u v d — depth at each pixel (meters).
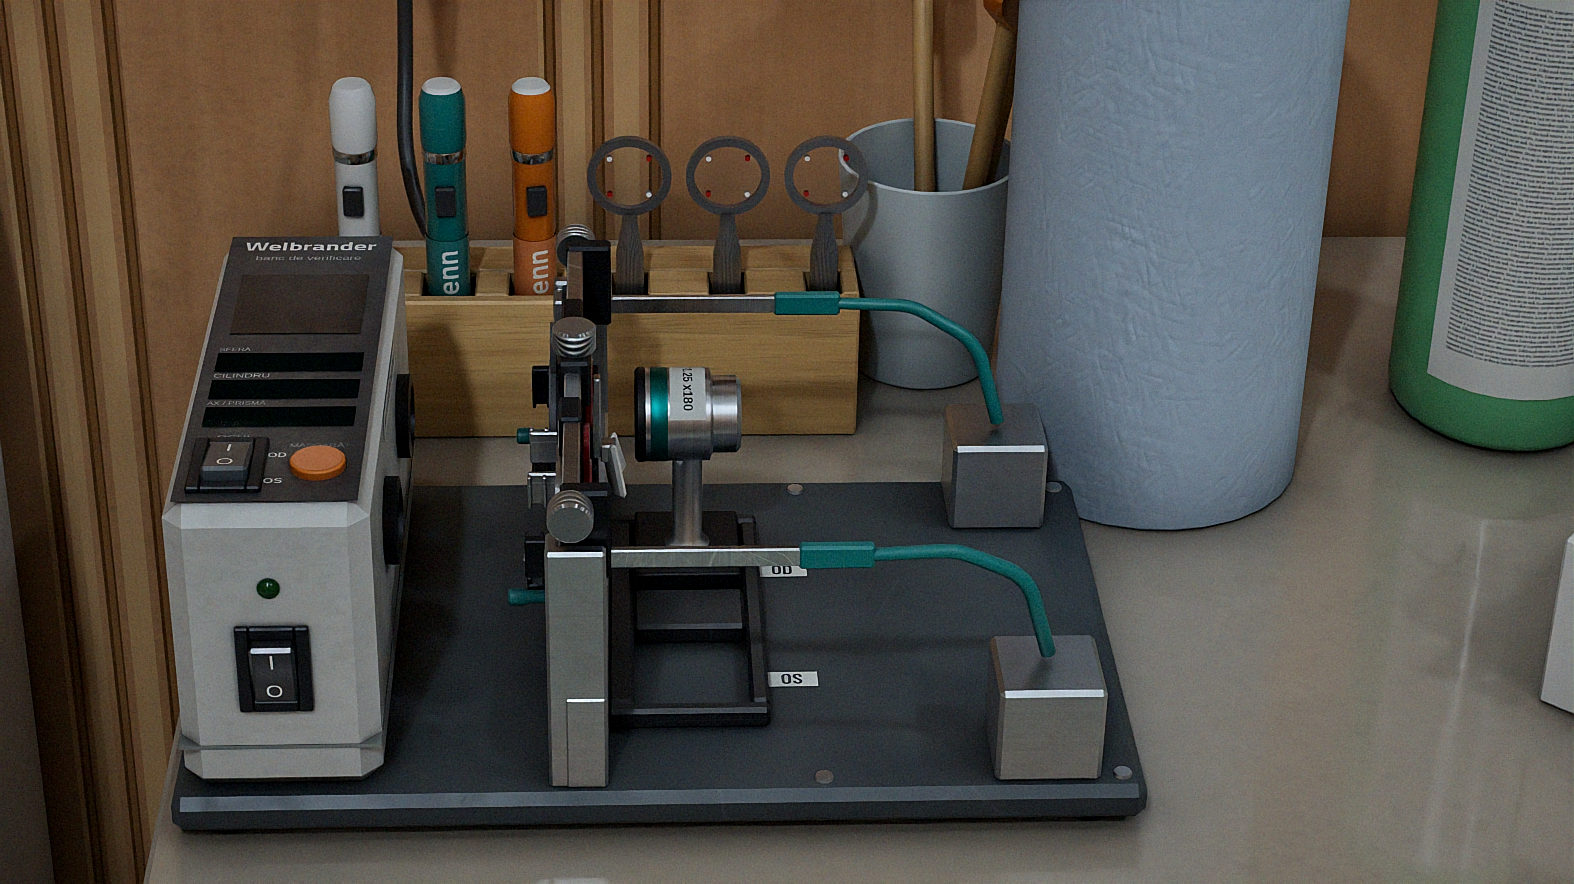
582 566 0.880
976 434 1.042
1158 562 1.066
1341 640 1.027
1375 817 0.942
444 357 1.112
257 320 0.961
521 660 0.977
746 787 0.921
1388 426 1.153
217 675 0.891
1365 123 1.284
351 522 0.870
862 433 1.139
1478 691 1.003
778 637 0.992
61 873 1.441
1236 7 0.985
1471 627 1.035
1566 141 1.069
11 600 1.322
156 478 1.342
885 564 1.031
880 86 1.264
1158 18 0.988
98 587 1.364
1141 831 0.934
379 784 0.919
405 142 1.172
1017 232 1.066
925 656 0.984
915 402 1.160
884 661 0.981
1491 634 1.032
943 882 0.910
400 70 1.173
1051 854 0.923
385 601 0.930
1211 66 0.995
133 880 1.447
